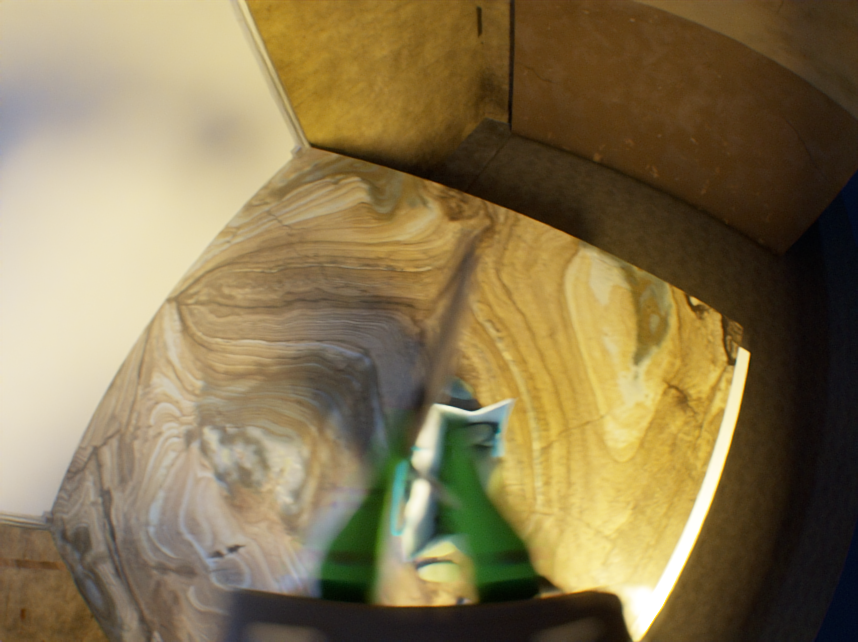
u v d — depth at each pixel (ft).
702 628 2.836
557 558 1.509
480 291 2.192
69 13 0.728
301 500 1.777
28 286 1.358
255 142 2.617
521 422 1.835
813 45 1.801
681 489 1.542
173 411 2.092
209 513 1.773
